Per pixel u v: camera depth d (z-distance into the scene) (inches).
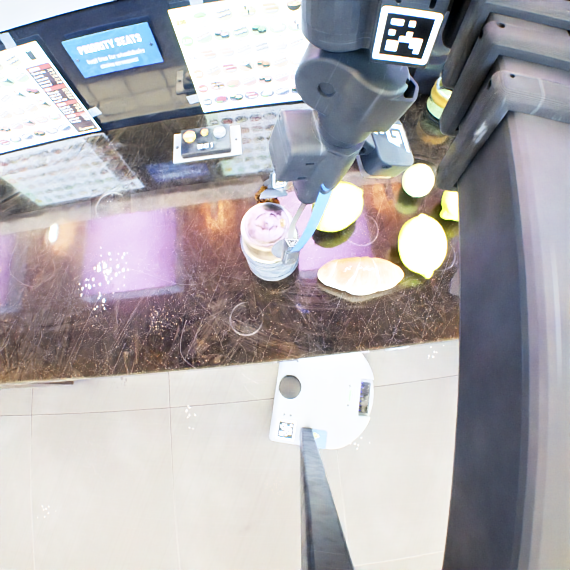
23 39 17.79
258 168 24.46
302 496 16.46
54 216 24.26
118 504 44.13
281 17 19.04
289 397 40.67
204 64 21.76
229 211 23.60
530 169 3.57
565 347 3.02
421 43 6.08
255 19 19.01
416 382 47.05
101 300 22.25
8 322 22.14
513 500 2.88
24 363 21.29
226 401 47.53
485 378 3.84
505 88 3.61
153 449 46.09
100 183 24.82
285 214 18.25
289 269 21.44
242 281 22.17
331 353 20.68
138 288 22.36
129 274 22.66
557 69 4.10
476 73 4.58
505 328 3.56
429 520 41.94
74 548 42.48
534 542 2.57
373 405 46.51
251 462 45.17
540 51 3.97
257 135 25.28
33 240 23.80
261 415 46.83
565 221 3.38
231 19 18.83
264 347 20.96
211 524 43.12
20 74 19.70
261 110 25.95
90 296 22.37
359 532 42.05
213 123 25.81
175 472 45.16
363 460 44.59
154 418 47.26
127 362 21.05
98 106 24.21
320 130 9.76
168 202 24.03
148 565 41.74
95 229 23.75
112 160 25.36
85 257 23.18
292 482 44.24
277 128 10.33
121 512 43.81
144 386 48.53
